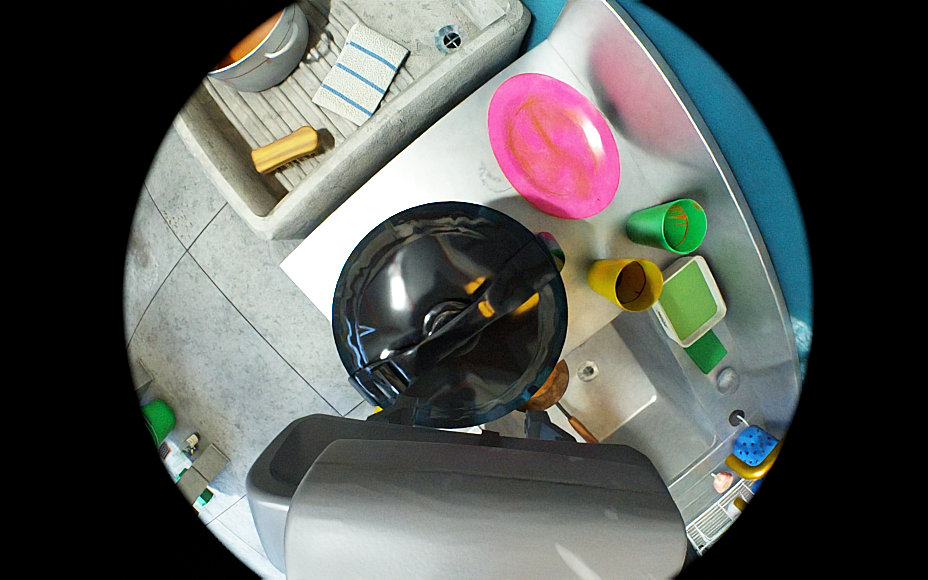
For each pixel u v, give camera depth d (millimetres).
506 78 460
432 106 506
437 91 468
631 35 315
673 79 326
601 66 400
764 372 538
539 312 300
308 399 1501
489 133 455
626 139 475
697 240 427
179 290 1340
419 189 489
